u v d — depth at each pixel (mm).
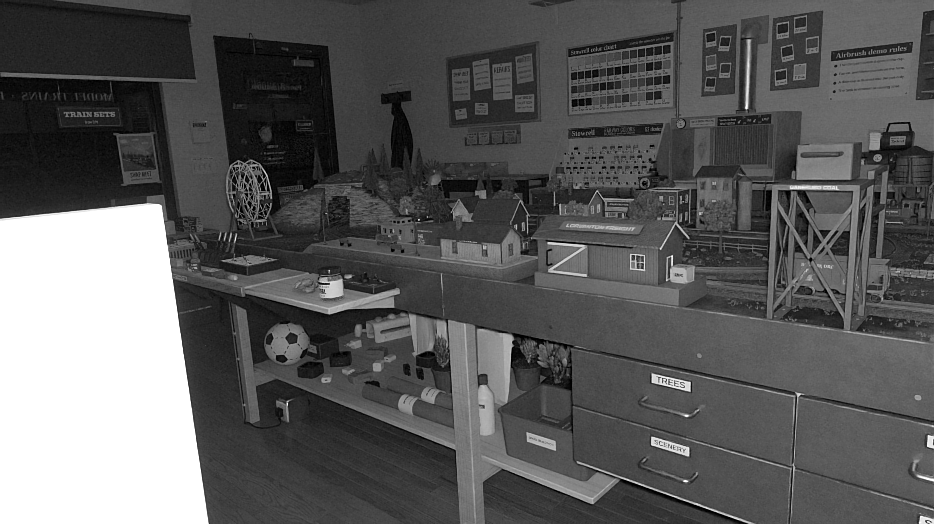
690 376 1236
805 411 1102
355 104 6463
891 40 3495
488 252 1577
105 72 4134
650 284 1285
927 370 968
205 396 3140
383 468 2351
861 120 3658
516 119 5297
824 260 1206
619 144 4623
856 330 1071
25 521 325
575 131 4905
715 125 3691
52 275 325
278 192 5874
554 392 2024
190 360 3703
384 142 6487
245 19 5489
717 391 1204
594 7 4653
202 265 2293
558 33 4894
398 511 2071
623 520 1960
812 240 1306
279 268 2153
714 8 4090
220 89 5360
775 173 3533
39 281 320
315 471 2355
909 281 1373
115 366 352
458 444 1881
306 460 2442
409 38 5981
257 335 4136
